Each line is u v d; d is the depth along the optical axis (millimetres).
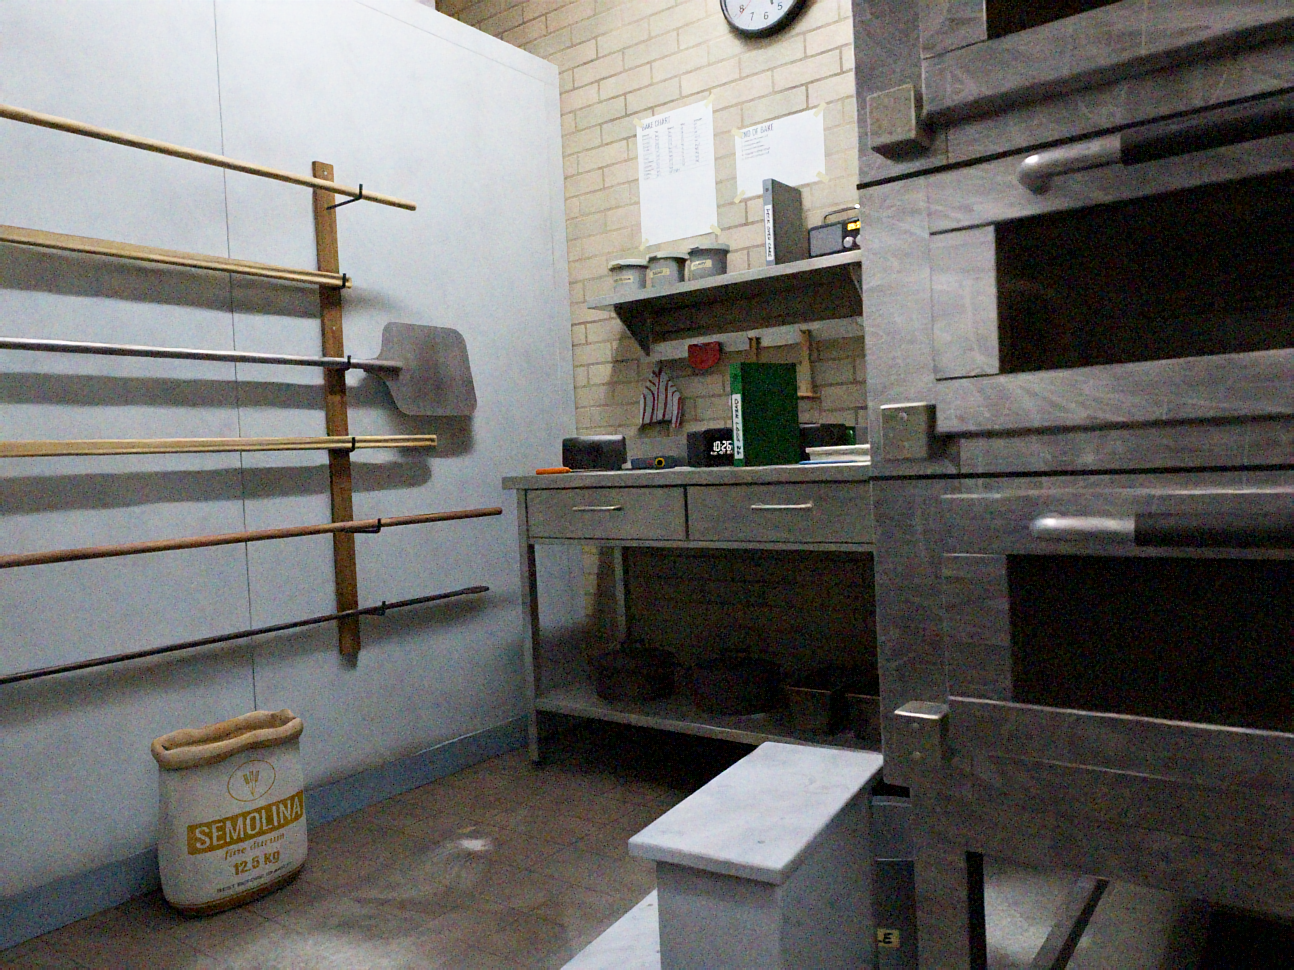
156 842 2181
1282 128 720
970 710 946
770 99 2891
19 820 1958
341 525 2473
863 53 1026
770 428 2400
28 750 1975
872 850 1315
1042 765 951
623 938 1353
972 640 942
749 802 1180
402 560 2768
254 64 2427
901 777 1040
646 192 3181
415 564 2806
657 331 3184
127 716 2136
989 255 914
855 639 2811
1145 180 832
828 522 2259
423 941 1873
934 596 1008
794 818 1121
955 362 938
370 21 2724
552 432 3307
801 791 1209
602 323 3323
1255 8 778
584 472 2868
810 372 2826
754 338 2938
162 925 1994
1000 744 930
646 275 3200
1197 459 857
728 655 3078
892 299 1020
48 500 2017
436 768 2836
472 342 3013
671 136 3111
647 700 2789
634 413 3258
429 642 2842
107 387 2119
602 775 2806
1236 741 811
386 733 2707
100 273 2113
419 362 2807
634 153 3205
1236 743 811
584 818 2475
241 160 2392
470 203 3021
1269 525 732
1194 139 751
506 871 2176
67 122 1926
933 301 948
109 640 2109
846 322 2774
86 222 2092
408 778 2751
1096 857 953
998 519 921
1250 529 739
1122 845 938
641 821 2436
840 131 2762
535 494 2821
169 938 1936
